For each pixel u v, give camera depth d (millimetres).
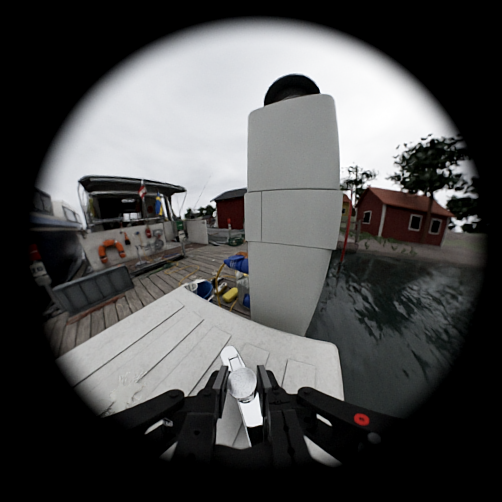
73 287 376
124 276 860
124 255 1554
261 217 236
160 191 3096
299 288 245
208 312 237
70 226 1168
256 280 290
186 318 207
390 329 747
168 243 3364
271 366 129
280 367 126
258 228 245
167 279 1227
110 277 714
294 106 132
